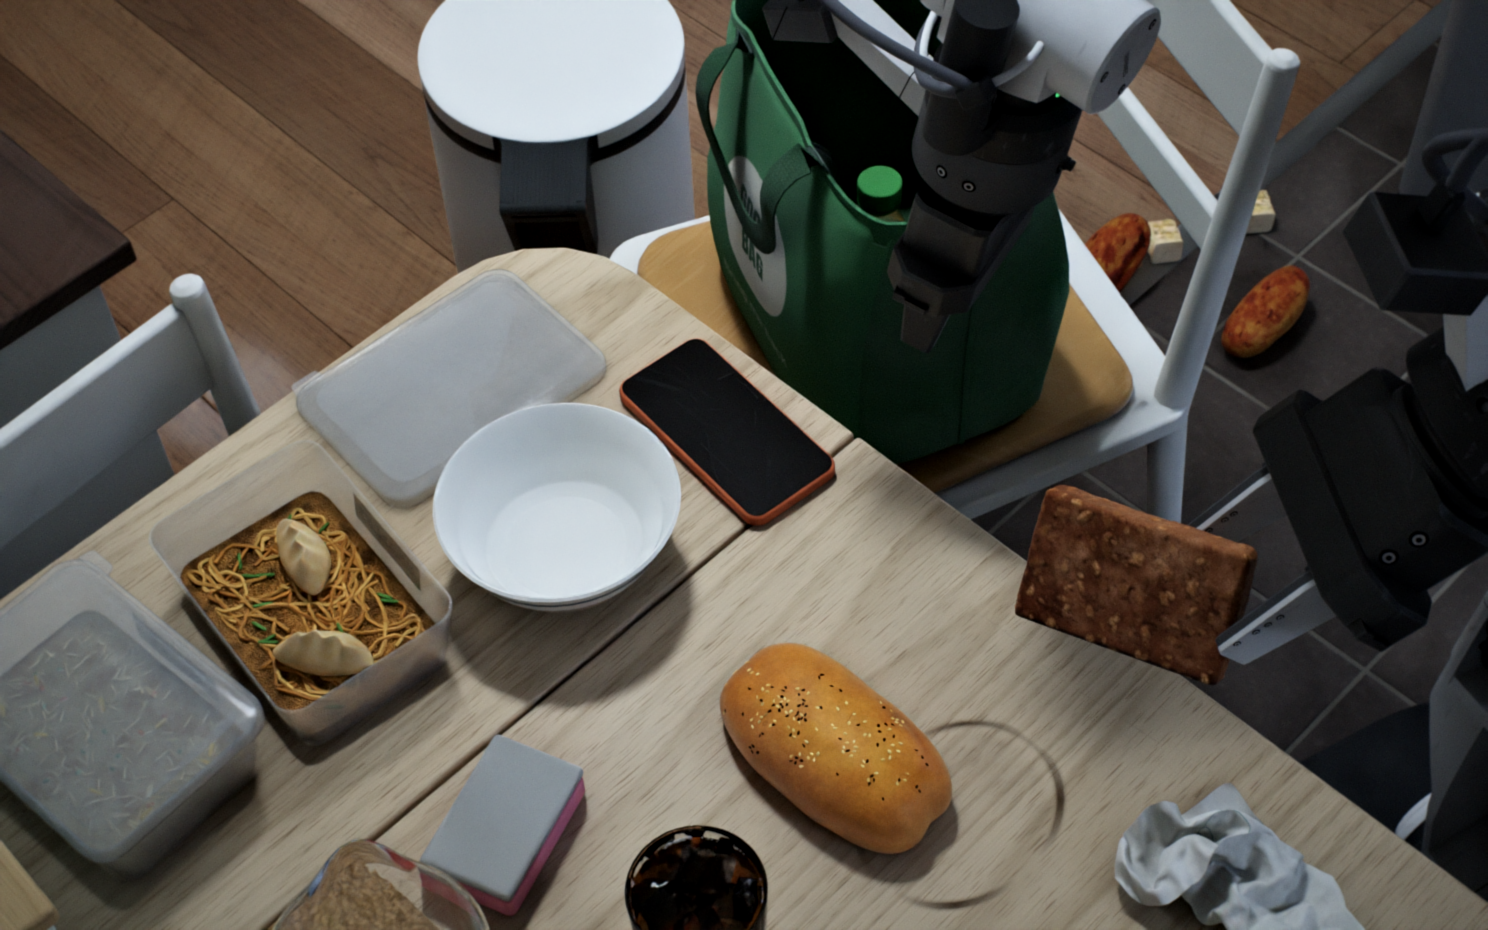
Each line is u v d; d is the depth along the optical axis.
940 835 1.255
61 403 1.419
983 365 1.693
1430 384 0.903
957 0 1.137
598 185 2.129
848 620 1.346
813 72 1.826
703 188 2.618
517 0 2.176
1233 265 1.702
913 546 1.378
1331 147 2.626
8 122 2.727
